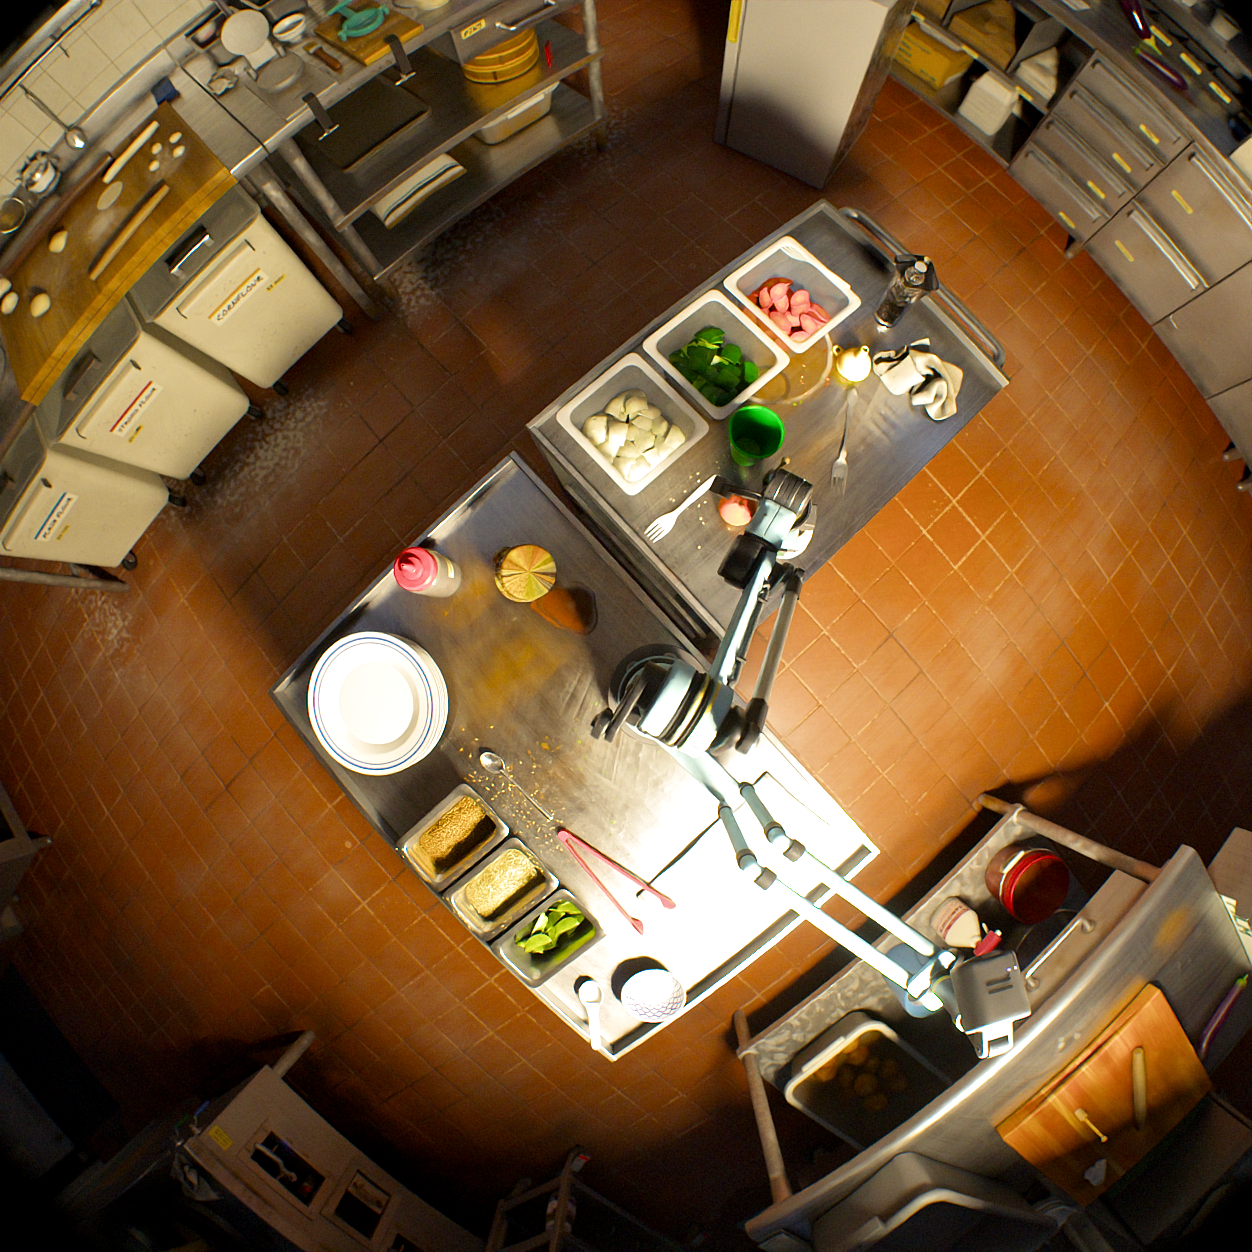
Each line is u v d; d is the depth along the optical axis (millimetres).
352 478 1867
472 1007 1769
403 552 856
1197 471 1823
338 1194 1215
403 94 1401
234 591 1854
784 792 948
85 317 962
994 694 1797
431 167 1618
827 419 979
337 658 913
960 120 1732
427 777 968
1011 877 1394
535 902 891
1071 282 1869
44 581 1435
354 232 1479
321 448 1873
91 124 963
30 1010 1762
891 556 1826
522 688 974
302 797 1814
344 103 1413
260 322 1506
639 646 974
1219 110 982
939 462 1839
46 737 1841
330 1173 1267
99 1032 1766
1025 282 1871
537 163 1738
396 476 1863
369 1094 1750
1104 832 1761
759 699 493
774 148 1794
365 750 910
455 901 899
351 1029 1767
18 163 868
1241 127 953
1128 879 979
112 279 955
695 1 1970
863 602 1821
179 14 895
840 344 986
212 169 963
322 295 1624
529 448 1860
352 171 1397
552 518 987
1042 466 1833
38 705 1848
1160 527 1814
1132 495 1822
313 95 976
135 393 1310
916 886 1770
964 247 1881
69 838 1816
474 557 986
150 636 1852
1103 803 1767
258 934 1789
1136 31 970
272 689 950
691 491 976
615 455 936
